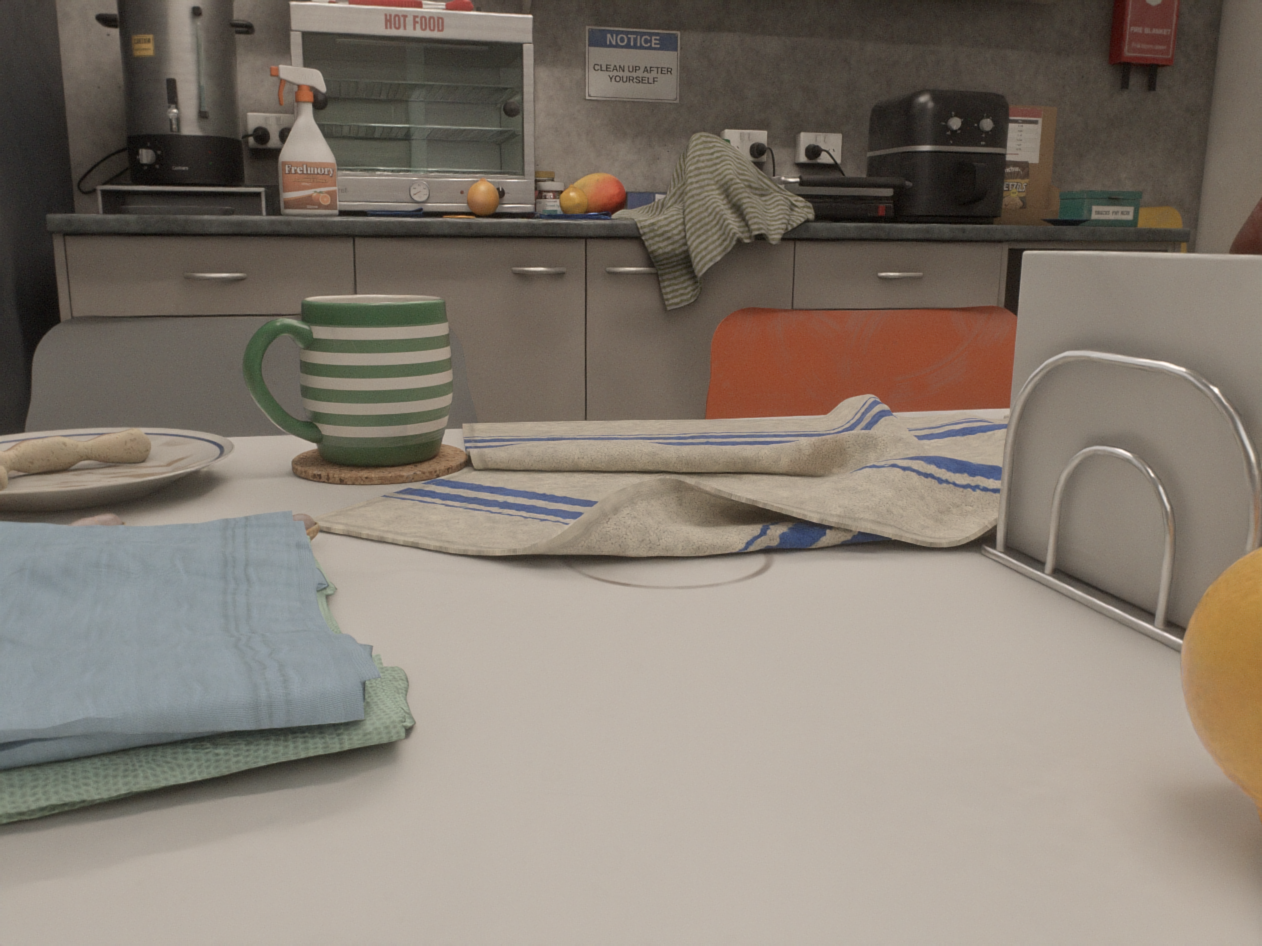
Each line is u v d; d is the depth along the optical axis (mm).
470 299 2086
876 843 237
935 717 300
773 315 1075
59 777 243
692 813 249
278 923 208
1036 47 2908
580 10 2580
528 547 431
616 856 232
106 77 2350
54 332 879
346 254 2009
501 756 276
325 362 571
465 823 244
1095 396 395
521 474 587
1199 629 235
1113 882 223
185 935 204
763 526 457
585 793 258
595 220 2099
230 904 214
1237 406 332
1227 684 223
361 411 572
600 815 248
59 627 313
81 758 252
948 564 442
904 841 238
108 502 524
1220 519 341
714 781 264
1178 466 357
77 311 1910
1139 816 249
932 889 221
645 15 2622
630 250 2147
